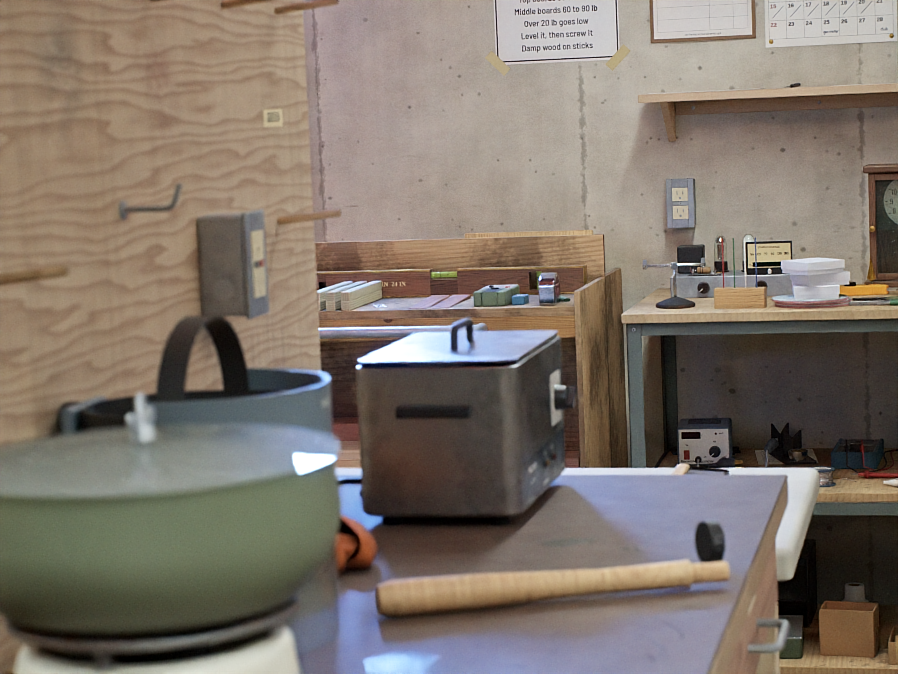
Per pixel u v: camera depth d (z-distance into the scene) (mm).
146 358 1976
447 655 1679
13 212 1699
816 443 4572
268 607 1282
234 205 2228
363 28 4702
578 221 4639
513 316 4118
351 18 4706
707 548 1954
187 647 1318
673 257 4598
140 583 1216
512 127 4649
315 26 4727
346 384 4540
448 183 4698
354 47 4712
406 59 4687
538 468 2252
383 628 1775
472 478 2166
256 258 2124
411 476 2182
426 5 4662
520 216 4668
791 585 4622
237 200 2237
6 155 1688
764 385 4584
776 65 4498
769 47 4497
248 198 2273
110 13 1904
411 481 2182
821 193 4507
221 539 1225
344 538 2003
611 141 4601
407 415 2162
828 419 4560
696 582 1862
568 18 4590
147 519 1211
